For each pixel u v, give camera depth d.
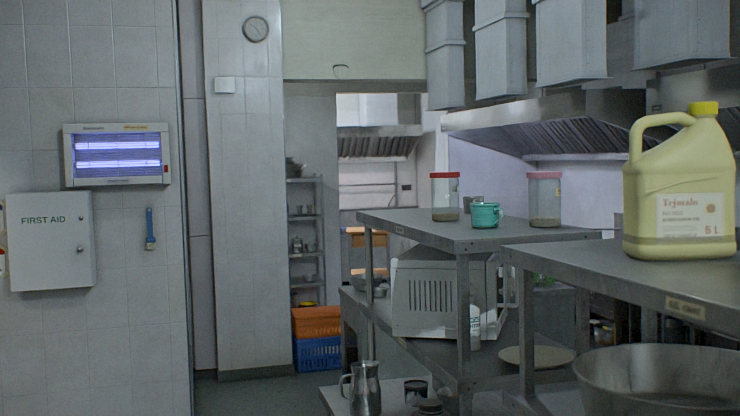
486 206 2.191
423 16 6.363
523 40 4.843
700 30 3.841
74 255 3.483
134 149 3.655
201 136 5.954
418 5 6.346
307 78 6.151
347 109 10.618
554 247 1.722
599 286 1.361
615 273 1.337
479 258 2.358
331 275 8.204
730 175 1.458
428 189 10.444
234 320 6.029
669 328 5.335
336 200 8.164
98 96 3.607
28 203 3.420
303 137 8.030
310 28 6.131
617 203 7.135
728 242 1.465
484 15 5.135
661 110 4.936
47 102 3.553
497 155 8.602
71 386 3.662
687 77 4.670
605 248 1.680
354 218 10.703
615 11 6.811
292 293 7.892
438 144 9.942
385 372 4.618
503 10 4.829
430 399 2.437
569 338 4.921
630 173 1.500
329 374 6.175
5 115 3.511
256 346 6.087
